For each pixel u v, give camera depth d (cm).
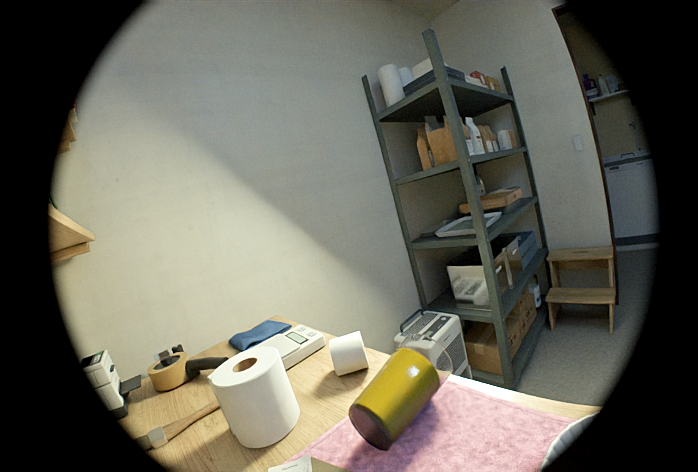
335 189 122.4
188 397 53.6
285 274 102.1
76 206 62.6
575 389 111.8
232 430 39.6
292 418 39.2
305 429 38.2
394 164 151.8
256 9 105.3
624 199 219.3
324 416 40.1
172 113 82.0
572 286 180.8
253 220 96.5
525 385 128.1
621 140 245.2
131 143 73.6
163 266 76.5
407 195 156.2
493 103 182.2
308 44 121.6
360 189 132.5
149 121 77.3
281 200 104.5
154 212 76.4
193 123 86.2
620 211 224.4
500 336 120.2
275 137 105.8
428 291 158.9
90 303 62.6
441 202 179.2
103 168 68.1
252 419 35.4
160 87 79.9
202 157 87.3
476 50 188.0
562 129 162.7
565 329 158.8
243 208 94.7
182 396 54.4
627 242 224.4
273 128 105.7
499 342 121.3
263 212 99.3
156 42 79.1
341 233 121.7
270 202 101.5
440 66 108.9
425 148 133.4
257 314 93.5
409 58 176.3
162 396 55.6
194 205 84.3
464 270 132.5
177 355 65.3
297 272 105.5
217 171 90.1
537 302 175.4
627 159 209.1
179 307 77.9
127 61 73.0
